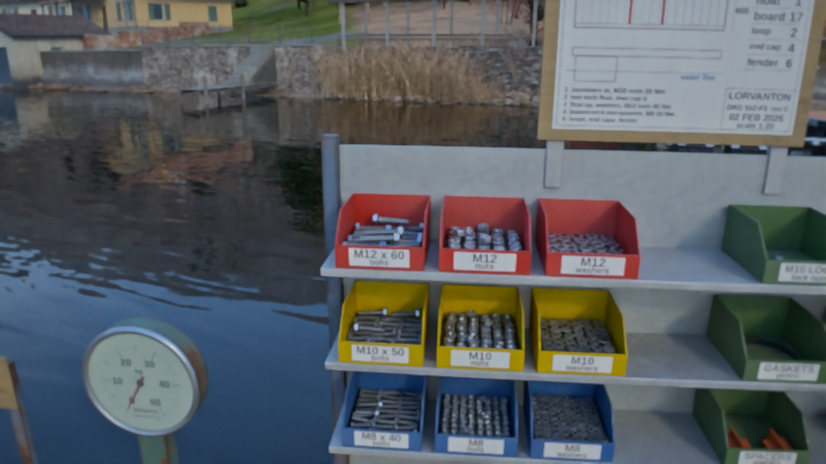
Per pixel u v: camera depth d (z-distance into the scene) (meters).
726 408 1.200
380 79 26.586
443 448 1.096
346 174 1.139
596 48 1.011
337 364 1.060
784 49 0.980
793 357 1.062
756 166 1.060
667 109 1.029
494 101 24.902
